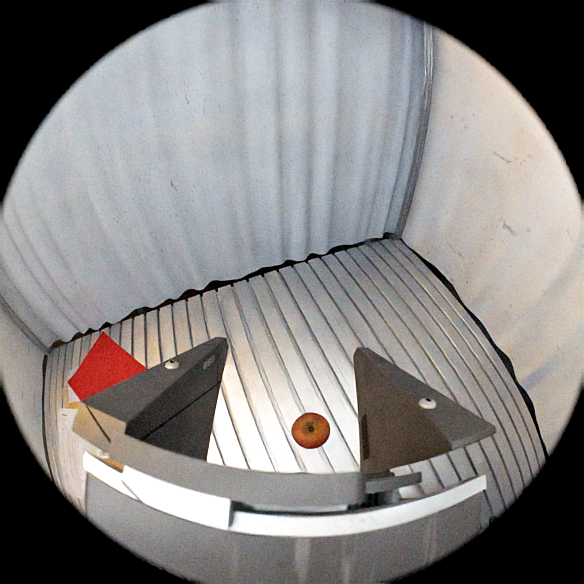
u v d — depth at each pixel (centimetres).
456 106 33.5
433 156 49.6
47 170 21.3
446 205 54.3
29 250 28.5
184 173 40.8
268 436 39.7
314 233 66.9
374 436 8.6
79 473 25.2
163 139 32.9
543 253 28.5
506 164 30.3
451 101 33.7
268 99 34.3
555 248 24.4
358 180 57.9
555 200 20.4
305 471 35.8
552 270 26.5
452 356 48.1
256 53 25.8
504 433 32.3
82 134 21.7
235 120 36.1
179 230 48.4
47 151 18.5
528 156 22.4
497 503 19.0
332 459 36.3
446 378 44.7
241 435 39.7
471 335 51.2
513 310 40.9
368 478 6.7
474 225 48.2
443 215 56.8
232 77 28.8
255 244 61.7
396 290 62.4
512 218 34.4
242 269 64.5
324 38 25.4
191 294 90.8
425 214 62.7
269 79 30.8
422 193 59.9
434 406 5.8
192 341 54.7
